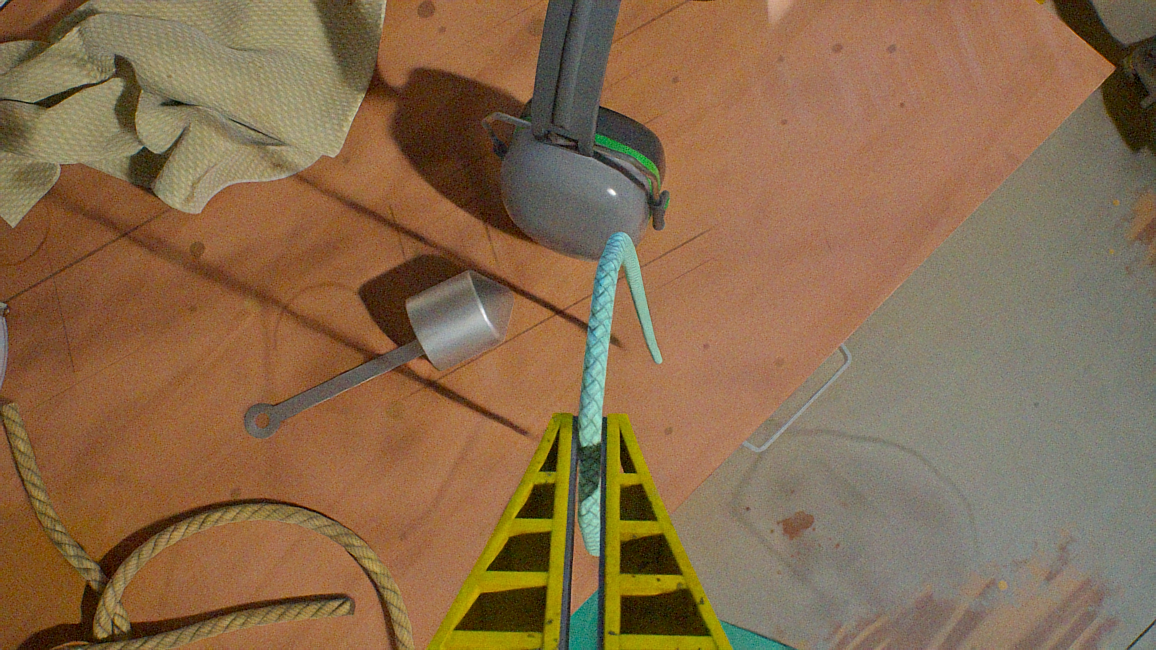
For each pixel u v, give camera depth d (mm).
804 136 593
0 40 657
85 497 607
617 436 194
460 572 577
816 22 602
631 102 607
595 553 228
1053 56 585
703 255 589
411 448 591
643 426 579
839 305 577
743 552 1433
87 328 622
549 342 591
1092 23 1491
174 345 615
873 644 1398
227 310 614
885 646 1396
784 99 598
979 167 580
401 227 611
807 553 1424
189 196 587
